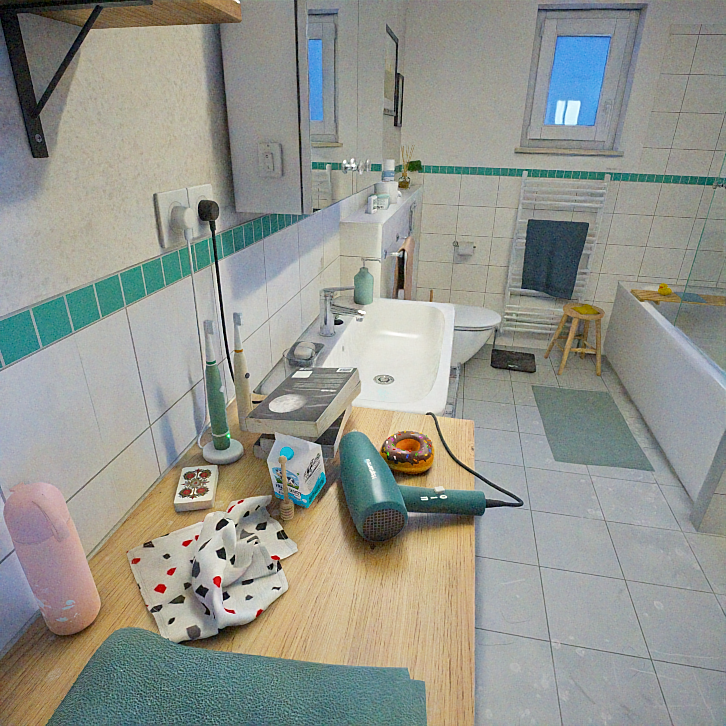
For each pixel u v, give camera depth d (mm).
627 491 2123
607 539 1865
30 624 548
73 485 606
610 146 3028
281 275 1255
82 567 523
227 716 449
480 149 3083
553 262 3161
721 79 2665
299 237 1363
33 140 501
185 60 757
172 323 788
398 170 3141
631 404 2827
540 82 2946
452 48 2880
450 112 3029
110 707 441
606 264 3213
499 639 1483
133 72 644
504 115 2975
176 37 727
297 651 530
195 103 798
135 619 560
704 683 1359
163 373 778
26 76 483
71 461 598
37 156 508
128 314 678
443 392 1160
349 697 465
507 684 1358
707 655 1436
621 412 2742
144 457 749
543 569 1731
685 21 2596
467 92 2963
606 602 1607
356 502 664
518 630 1512
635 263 3172
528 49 2804
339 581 616
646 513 1997
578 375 3164
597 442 2445
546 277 3222
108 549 655
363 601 590
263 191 935
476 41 2840
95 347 621
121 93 627
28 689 484
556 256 3142
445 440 908
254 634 548
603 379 3117
